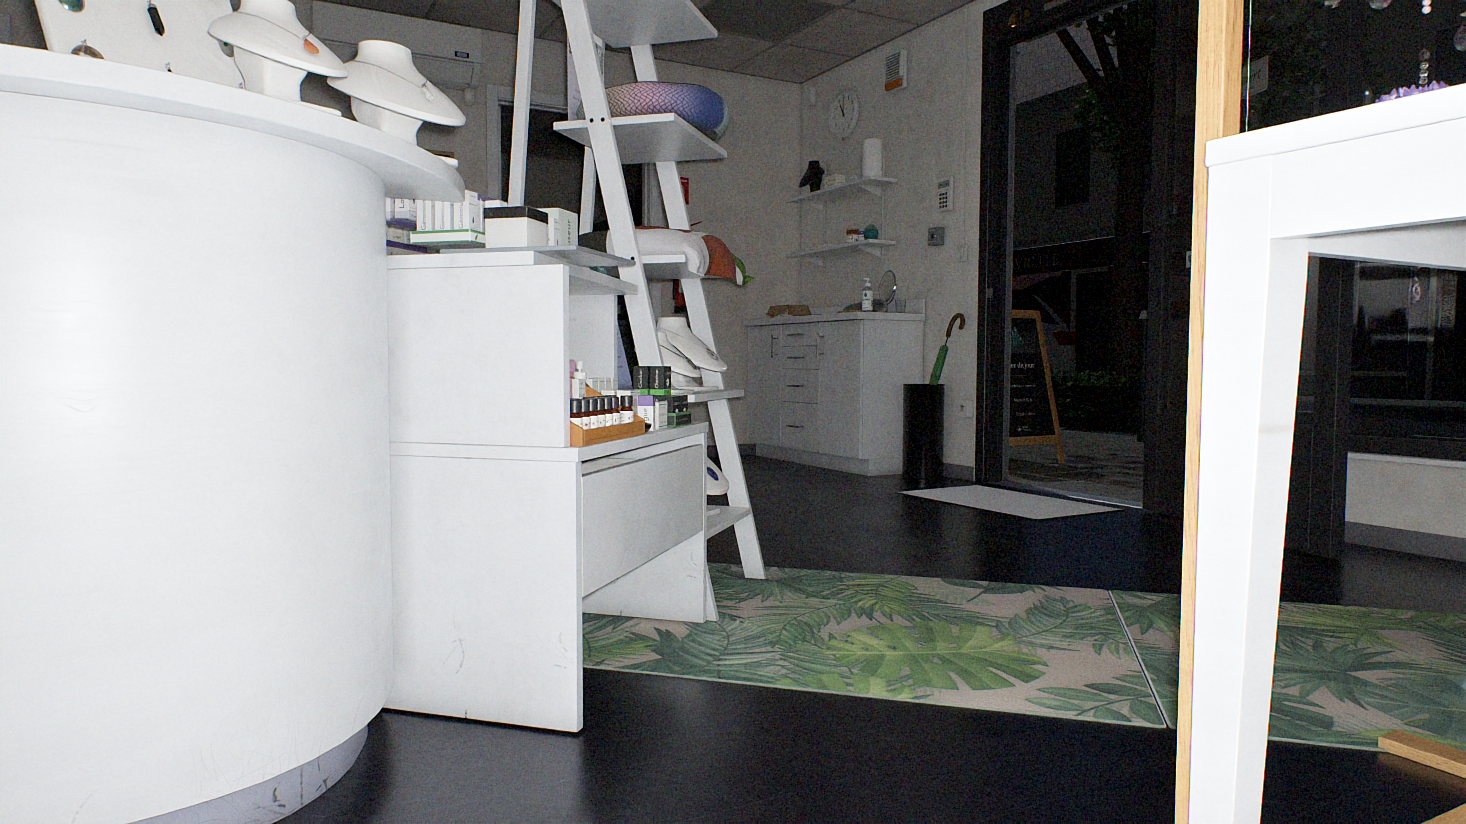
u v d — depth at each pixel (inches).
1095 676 68.92
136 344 40.04
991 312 177.83
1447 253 36.97
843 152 218.55
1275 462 30.03
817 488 170.85
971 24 180.37
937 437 184.66
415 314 60.05
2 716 37.99
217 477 42.51
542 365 57.66
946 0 179.50
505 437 58.64
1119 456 230.57
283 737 45.59
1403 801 49.75
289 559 45.61
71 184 38.40
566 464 57.36
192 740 42.17
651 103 84.14
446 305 59.37
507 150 331.45
